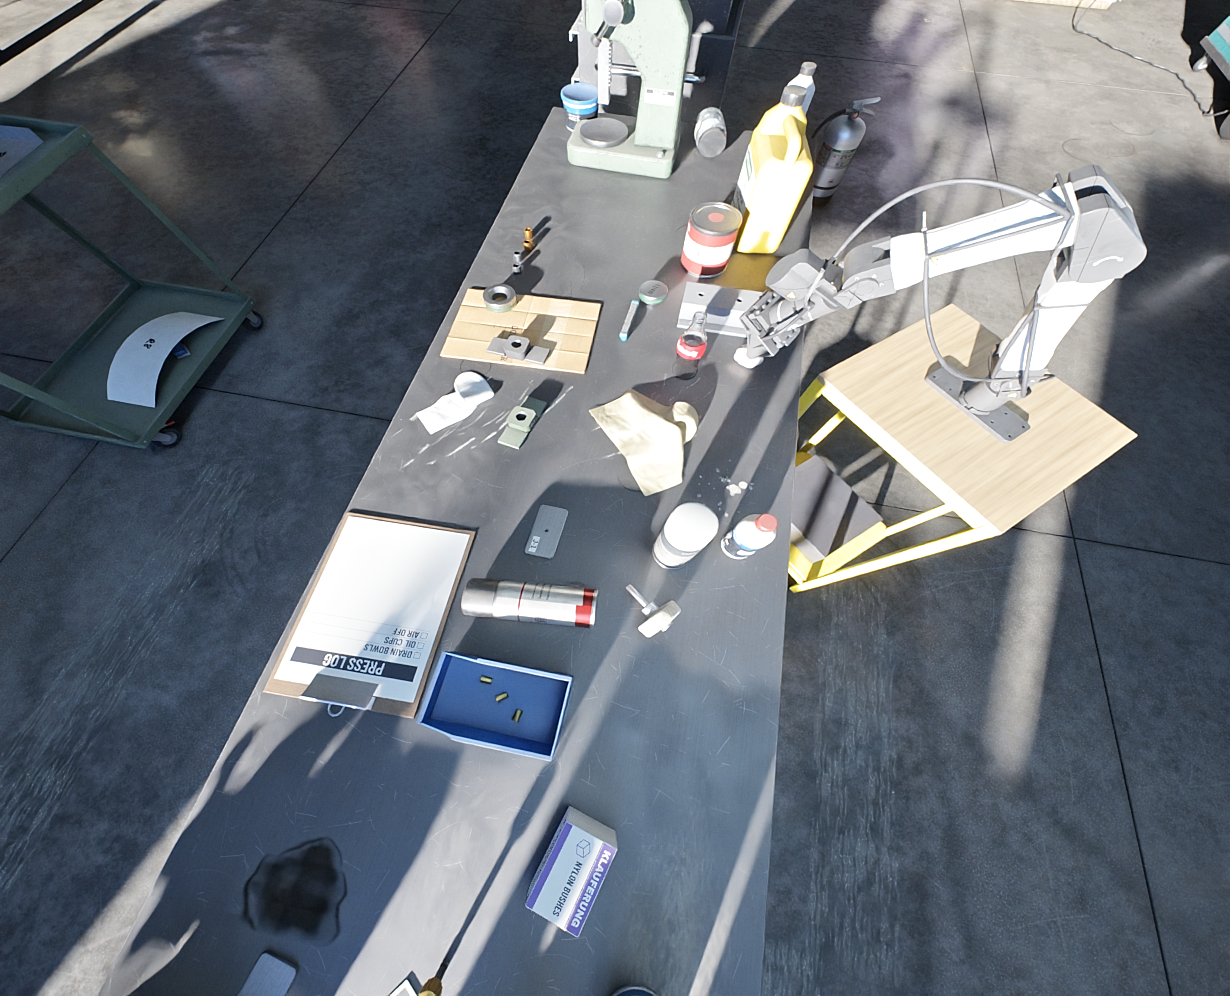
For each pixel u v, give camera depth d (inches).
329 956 21.61
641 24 37.13
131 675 58.19
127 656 59.13
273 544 65.74
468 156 105.48
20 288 86.08
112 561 64.36
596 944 21.93
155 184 99.60
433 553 29.79
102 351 73.97
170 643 59.88
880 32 133.73
